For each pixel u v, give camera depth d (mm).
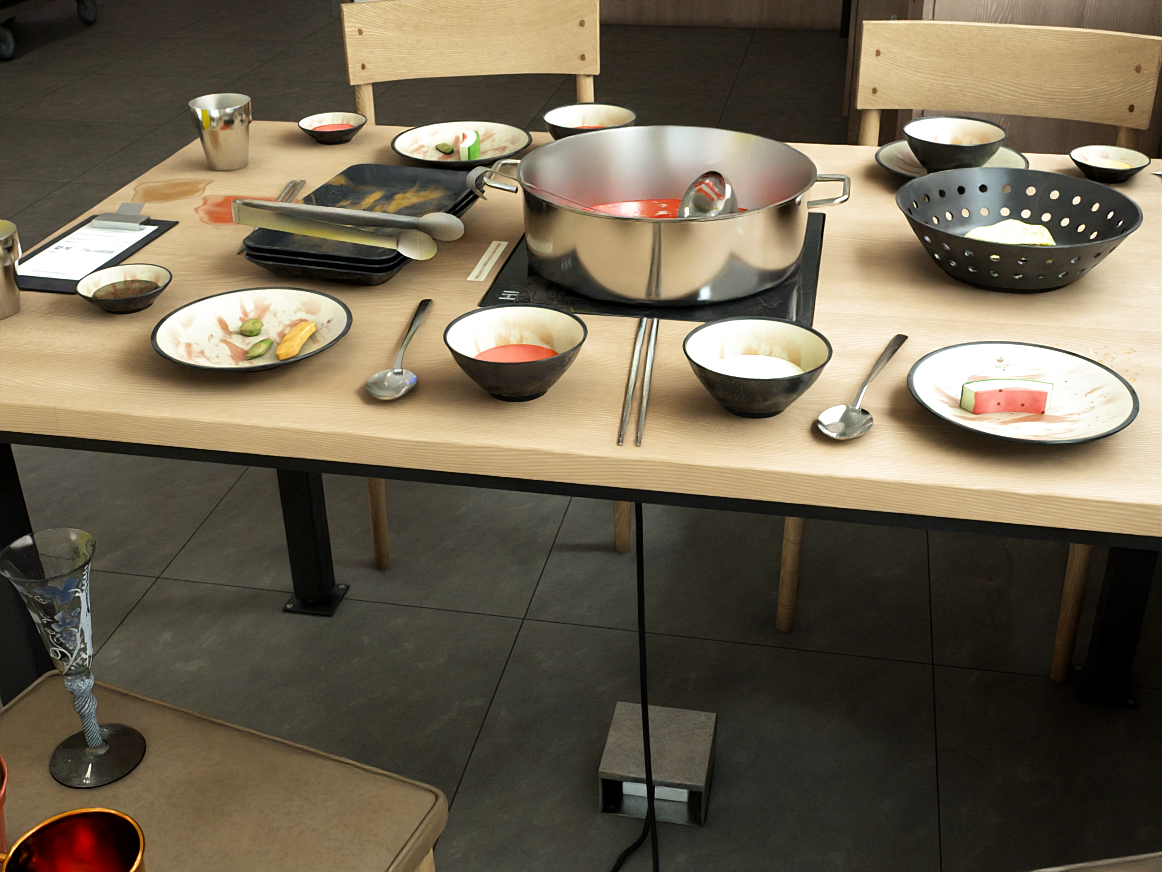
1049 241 1299
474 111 4472
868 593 2063
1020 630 1975
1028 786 1695
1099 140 2423
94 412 1066
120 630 2015
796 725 1804
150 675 1921
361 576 2128
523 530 2236
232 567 2156
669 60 5035
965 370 1070
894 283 1260
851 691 1863
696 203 1365
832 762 1741
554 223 1221
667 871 1585
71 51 5361
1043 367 1069
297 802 1070
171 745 1135
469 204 1404
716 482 980
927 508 954
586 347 1150
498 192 1509
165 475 2415
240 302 1205
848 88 3941
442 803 1078
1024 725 1795
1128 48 1839
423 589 2094
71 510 2317
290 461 1106
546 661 1933
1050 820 1644
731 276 1206
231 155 1585
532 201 1244
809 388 1075
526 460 1004
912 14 2852
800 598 2055
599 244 1197
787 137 4150
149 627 2021
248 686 1896
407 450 1022
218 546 2210
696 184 1356
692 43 5270
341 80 4866
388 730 1810
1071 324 1173
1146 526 926
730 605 2042
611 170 1421
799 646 1952
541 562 2153
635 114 1599
